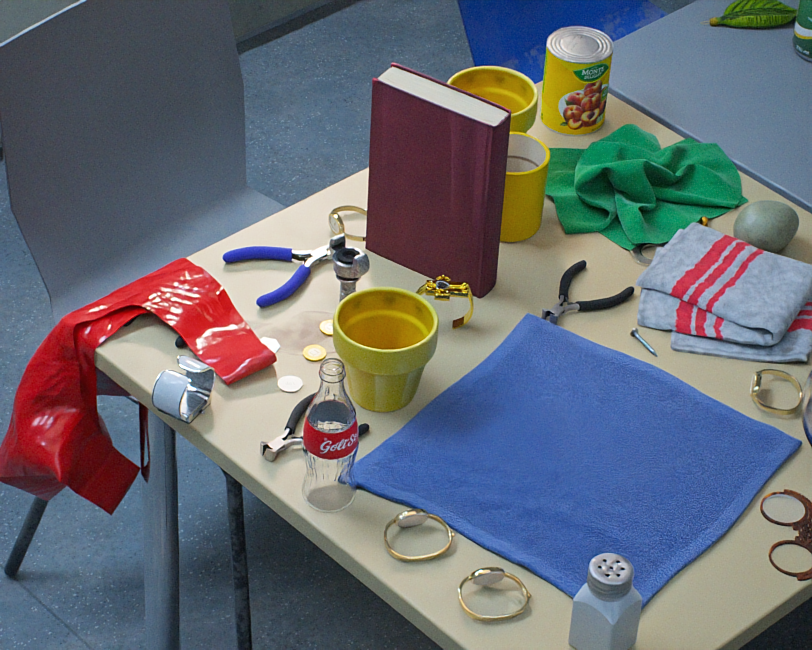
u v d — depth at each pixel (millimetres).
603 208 2653
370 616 3185
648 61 2916
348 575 3241
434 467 2337
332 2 4350
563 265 2599
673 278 2538
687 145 2761
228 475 2806
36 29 2786
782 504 2326
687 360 2485
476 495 2307
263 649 3132
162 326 2489
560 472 2339
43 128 2843
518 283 2571
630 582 2109
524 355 2474
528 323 2512
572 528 2280
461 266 2535
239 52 4211
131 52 2915
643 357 2486
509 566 2243
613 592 2106
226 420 2382
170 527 2655
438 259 2548
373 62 4206
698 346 2497
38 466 2492
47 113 2841
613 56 2921
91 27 2854
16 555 3170
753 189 2722
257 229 2623
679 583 2237
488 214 2477
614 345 2499
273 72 4168
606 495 2317
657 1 4402
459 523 2277
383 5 4351
